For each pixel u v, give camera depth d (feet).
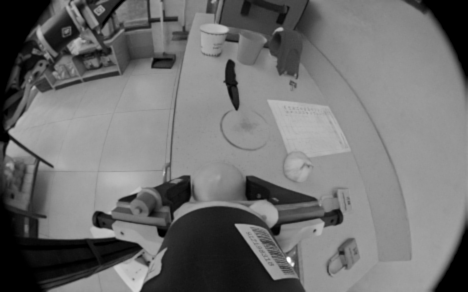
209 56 1.157
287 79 1.270
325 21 1.071
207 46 1.059
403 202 0.581
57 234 1.709
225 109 0.918
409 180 0.578
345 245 0.639
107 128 3.404
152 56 5.145
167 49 5.052
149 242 0.196
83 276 0.386
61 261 0.252
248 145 0.837
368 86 0.854
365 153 0.921
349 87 1.001
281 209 0.303
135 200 0.223
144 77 4.565
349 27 0.837
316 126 1.055
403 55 0.483
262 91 1.086
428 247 0.315
